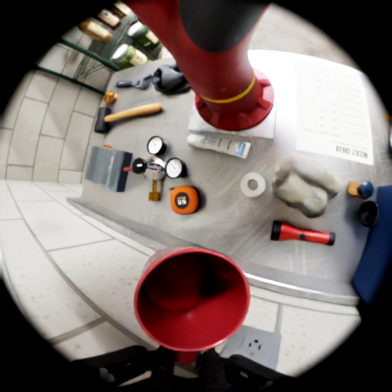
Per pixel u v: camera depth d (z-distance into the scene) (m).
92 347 0.121
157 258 0.124
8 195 0.456
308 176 0.308
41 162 0.864
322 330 0.184
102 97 1.142
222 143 0.425
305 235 0.333
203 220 0.470
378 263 0.206
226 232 0.445
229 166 0.443
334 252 0.329
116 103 0.627
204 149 0.470
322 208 0.297
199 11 0.113
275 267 0.391
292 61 0.357
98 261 0.311
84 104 1.029
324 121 0.338
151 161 0.474
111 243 0.411
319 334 0.176
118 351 0.081
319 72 0.327
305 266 0.359
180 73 0.452
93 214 0.544
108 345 0.134
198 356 0.102
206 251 0.120
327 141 0.338
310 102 0.349
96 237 0.417
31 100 0.658
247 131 0.409
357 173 0.306
